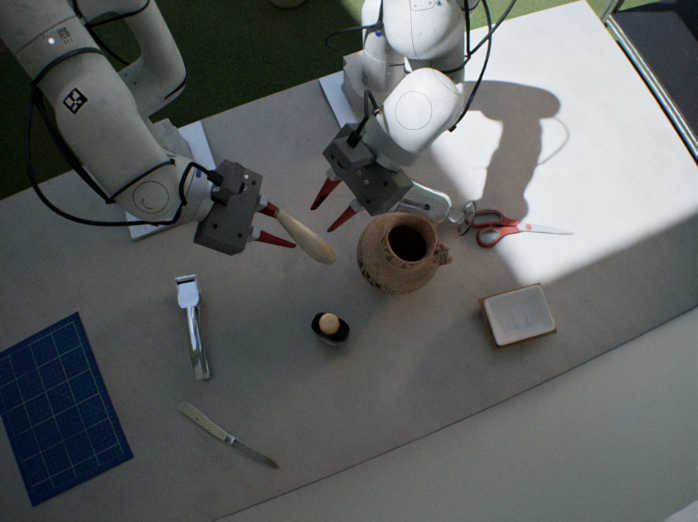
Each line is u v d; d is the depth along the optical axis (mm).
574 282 890
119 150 467
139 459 811
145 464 809
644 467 270
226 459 812
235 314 880
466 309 879
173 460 811
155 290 893
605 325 867
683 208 930
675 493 218
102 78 461
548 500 292
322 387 844
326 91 988
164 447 817
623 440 338
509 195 939
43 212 939
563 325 868
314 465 808
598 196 937
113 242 920
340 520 467
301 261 906
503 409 743
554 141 971
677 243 909
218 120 990
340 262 905
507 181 947
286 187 947
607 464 305
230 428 826
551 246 910
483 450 519
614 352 806
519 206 932
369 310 880
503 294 835
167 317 879
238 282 896
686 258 901
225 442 812
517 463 409
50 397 837
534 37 1045
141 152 478
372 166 586
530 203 934
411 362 854
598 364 758
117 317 880
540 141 971
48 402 835
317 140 974
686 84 1648
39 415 828
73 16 458
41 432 820
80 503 790
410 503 427
